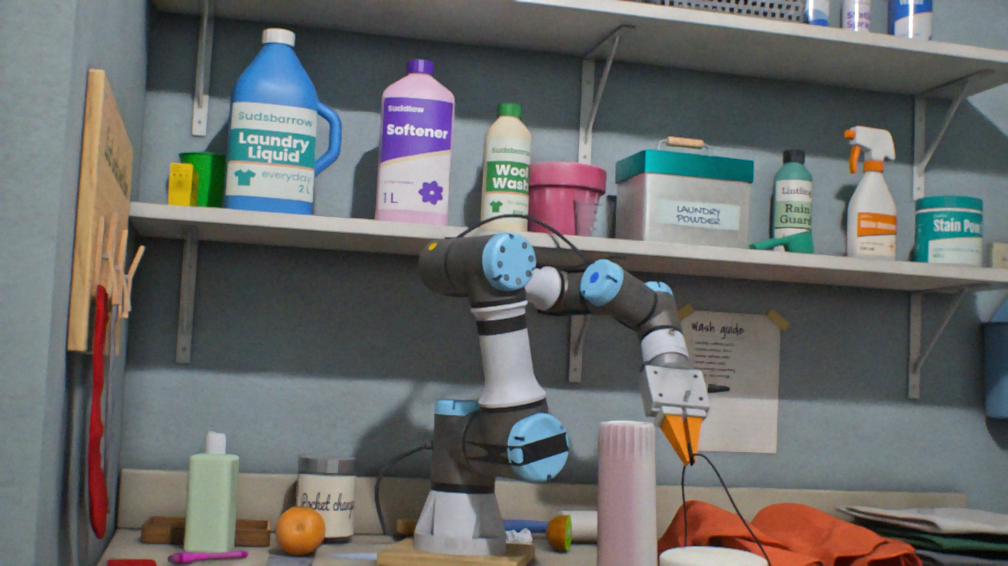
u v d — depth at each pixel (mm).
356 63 2049
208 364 1963
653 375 1700
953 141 2301
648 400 1683
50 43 1019
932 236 2078
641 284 1755
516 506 2032
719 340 2165
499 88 2103
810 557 1624
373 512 1977
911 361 2246
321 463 1845
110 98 1214
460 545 1676
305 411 1994
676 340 1738
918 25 2190
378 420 2020
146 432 1934
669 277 2153
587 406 2104
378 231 1768
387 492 1984
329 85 2036
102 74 1143
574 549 1922
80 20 1063
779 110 2222
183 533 1757
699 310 2162
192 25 1990
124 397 1930
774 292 2197
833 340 2218
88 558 1483
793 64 2114
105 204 1240
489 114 2096
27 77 1013
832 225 2232
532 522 1969
